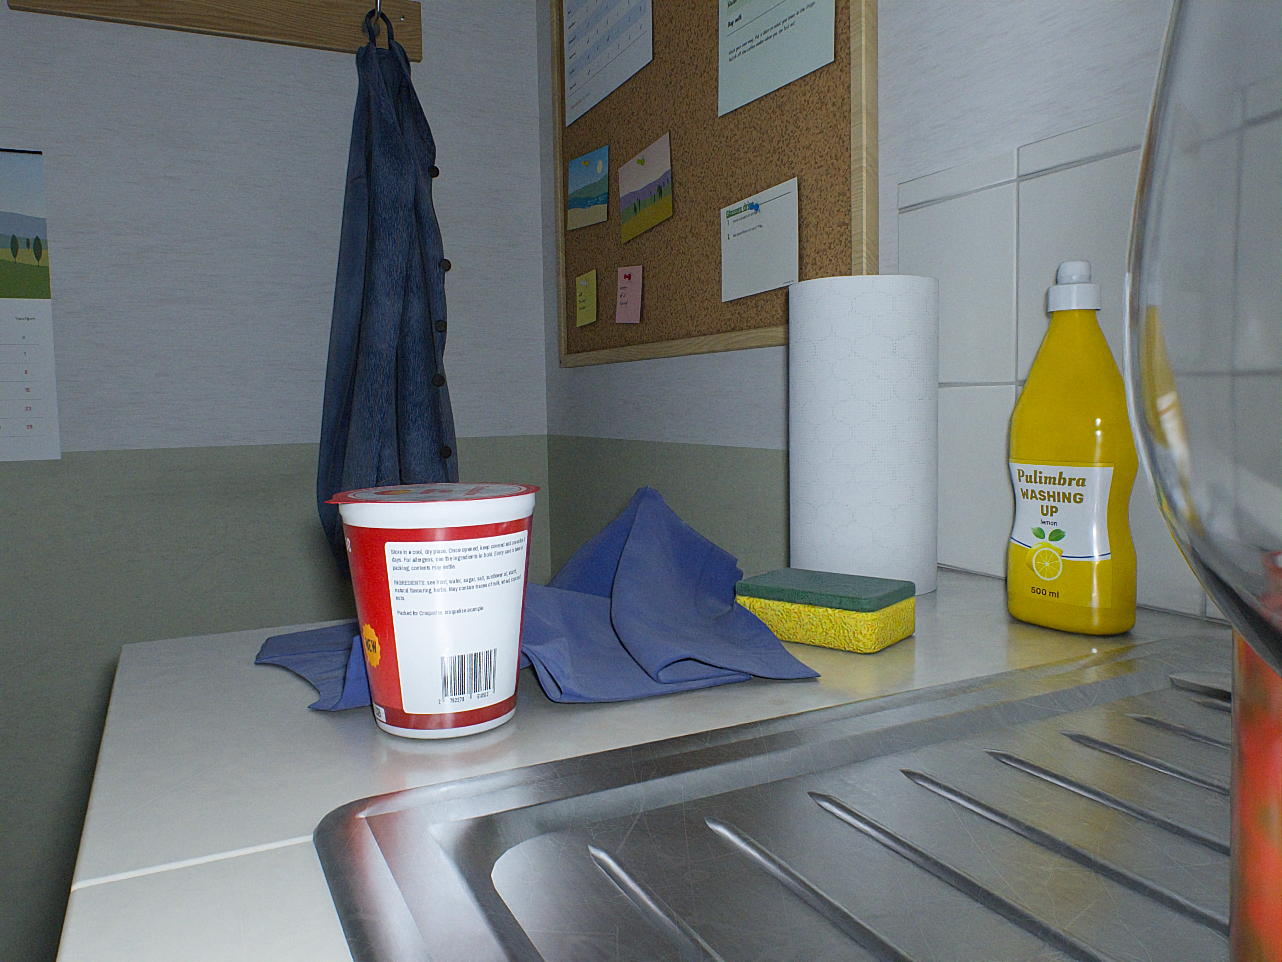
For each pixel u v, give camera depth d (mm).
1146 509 632
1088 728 422
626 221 1302
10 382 1297
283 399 1458
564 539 1603
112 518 1364
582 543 1533
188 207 1384
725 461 1123
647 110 1236
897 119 834
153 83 1354
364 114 1381
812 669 498
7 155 1280
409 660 405
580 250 1457
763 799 355
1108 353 567
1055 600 576
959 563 788
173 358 1387
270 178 1431
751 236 1027
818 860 307
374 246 1357
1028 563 592
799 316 703
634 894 285
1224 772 369
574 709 451
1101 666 494
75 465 1340
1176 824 321
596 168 1385
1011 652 534
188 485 1406
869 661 522
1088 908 274
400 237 1366
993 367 744
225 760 393
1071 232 673
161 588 1398
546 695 473
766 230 1001
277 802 350
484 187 1577
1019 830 323
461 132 1555
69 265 1322
